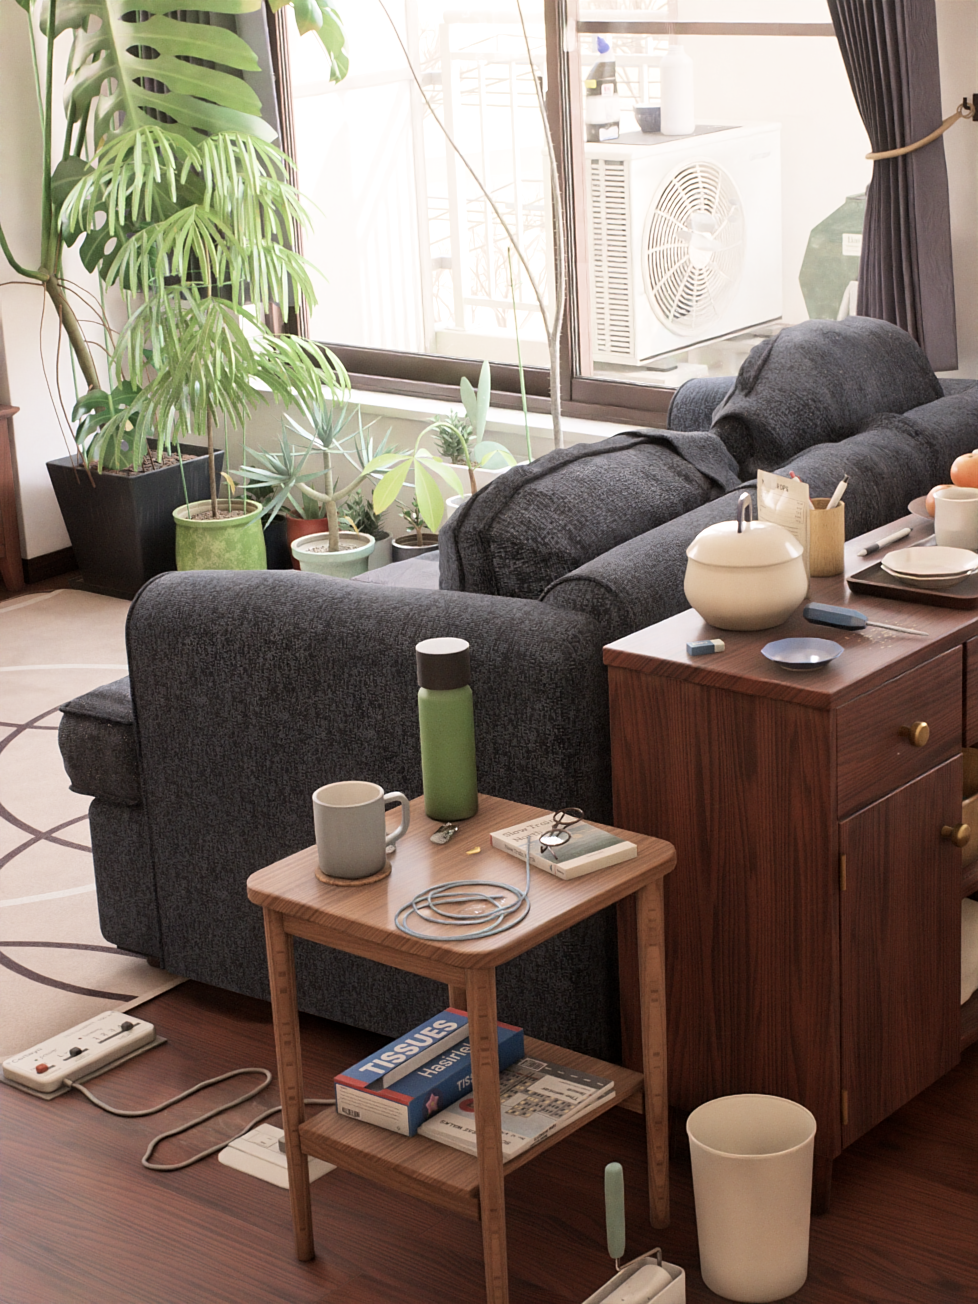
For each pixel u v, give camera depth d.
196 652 3.604
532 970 3.398
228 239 5.422
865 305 4.749
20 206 5.892
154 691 3.681
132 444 5.637
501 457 5.489
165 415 5.617
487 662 3.300
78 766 3.841
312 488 5.865
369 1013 3.612
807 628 3.139
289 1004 3.023
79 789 3.879
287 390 5.692
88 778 3.845
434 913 2.868
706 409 4.729
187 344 5.522
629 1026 3.261
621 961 3.240
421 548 5.443
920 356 4.285
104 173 5.627
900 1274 3.036
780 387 3.978
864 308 4.751
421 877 2.968
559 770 3.281
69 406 6.100
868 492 3.737
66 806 4.633
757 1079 3.145
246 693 3.568
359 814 2.932
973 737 3.200
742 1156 2.920
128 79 5.496
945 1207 3.176
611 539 3.540
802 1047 3.085
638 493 3.633
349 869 2.952
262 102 5.572
